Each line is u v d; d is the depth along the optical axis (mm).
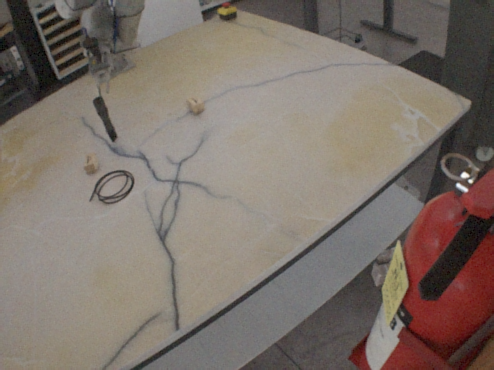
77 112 1223
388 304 357
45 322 629
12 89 3015
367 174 806
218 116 1047
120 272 704
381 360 425
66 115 1225
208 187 845
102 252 747
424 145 858
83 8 1141
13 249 784
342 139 902
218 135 981
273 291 1216
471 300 243
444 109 945
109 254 741
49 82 3463
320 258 1283
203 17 4043
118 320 625
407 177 1807
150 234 767
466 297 244
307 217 744
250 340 1098
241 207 788
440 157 1131
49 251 766
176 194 843
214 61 1321
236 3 4294
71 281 699
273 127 973
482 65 1372
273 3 4103
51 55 3059
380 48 2901
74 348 585
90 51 1038
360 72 1134
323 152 877
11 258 763
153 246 743
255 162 884
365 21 3296
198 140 978
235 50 1369
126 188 883
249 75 1200
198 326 655
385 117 946
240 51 1355
